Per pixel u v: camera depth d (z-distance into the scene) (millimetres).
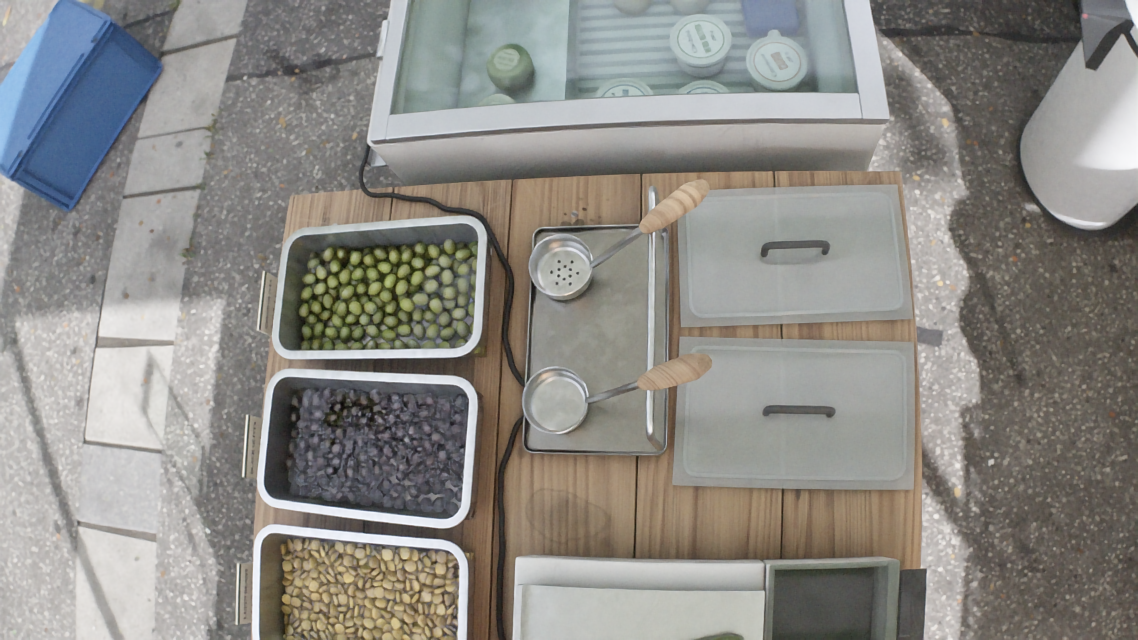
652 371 677
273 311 934
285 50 2179
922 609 677
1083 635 1380
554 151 963
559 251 906
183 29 2318
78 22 2023
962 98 1749
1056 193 1547
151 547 1859
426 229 895
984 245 1652
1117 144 1248
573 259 901
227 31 2263
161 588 1821
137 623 1812
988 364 1586
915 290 1661
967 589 1474
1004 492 1509
